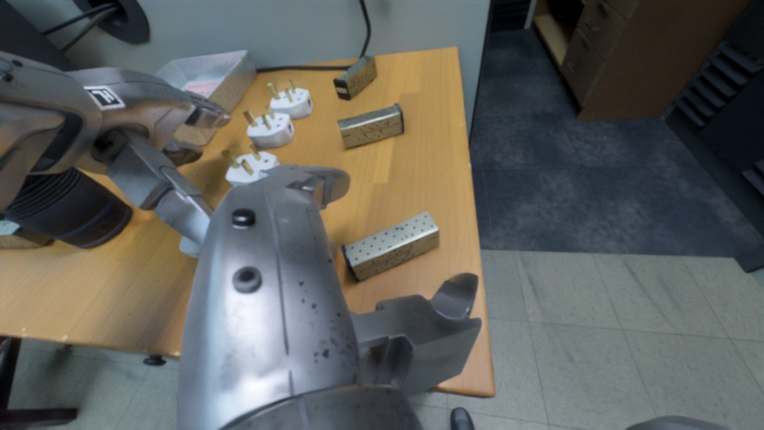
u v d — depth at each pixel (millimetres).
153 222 284
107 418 1000
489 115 1722
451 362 97
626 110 1477
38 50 437
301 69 455
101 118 151
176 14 437
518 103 1750
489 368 161
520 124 1624
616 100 1439
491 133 1615
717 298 932
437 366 93
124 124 174
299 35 440
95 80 162
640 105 1446
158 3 427
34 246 282
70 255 273
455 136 293
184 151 281
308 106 358
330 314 64
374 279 206
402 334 84
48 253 280
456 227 223
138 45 487
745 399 775
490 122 1678
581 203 1232
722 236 1050
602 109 1488
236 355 51
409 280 202
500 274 1096
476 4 379
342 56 459
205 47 475
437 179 259
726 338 863
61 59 463
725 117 1152
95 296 237
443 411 859
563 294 1014
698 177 1221
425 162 276
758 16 1031
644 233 1103
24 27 422
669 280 988
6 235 263
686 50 1221
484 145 1562
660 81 1338
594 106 1479
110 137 171
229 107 399
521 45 2205
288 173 133
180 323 209
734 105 1113
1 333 231
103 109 158
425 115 325
